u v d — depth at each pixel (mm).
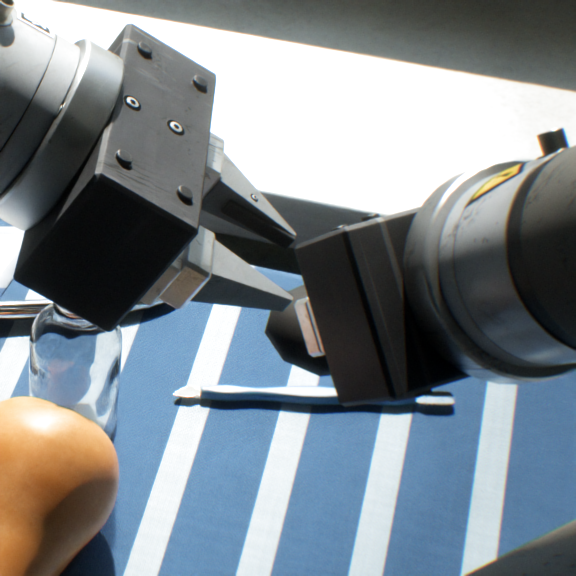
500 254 482
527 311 478
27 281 575
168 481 733
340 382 558
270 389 768
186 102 604
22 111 563
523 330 487
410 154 963
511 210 481
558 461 745
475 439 754
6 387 775
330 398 765
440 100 1005
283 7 1082
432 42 1053
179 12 1075
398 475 737
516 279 477
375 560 701
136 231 555
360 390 545
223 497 726
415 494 729
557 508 724
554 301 463
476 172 527
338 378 558
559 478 737
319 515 719
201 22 1067
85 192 549
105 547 704
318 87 1013
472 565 699
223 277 581
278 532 712
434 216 521
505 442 753
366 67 1030
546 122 989
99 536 709
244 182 632
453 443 752
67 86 569
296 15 1074
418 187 940
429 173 950
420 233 524
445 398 769
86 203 551
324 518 718
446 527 715
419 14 1077
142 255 561
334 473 737
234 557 701
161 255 560
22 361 789
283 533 711
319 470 739
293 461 743
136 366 787
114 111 574
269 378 782
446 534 712
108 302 576
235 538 709
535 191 471
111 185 546
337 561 700
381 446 750
